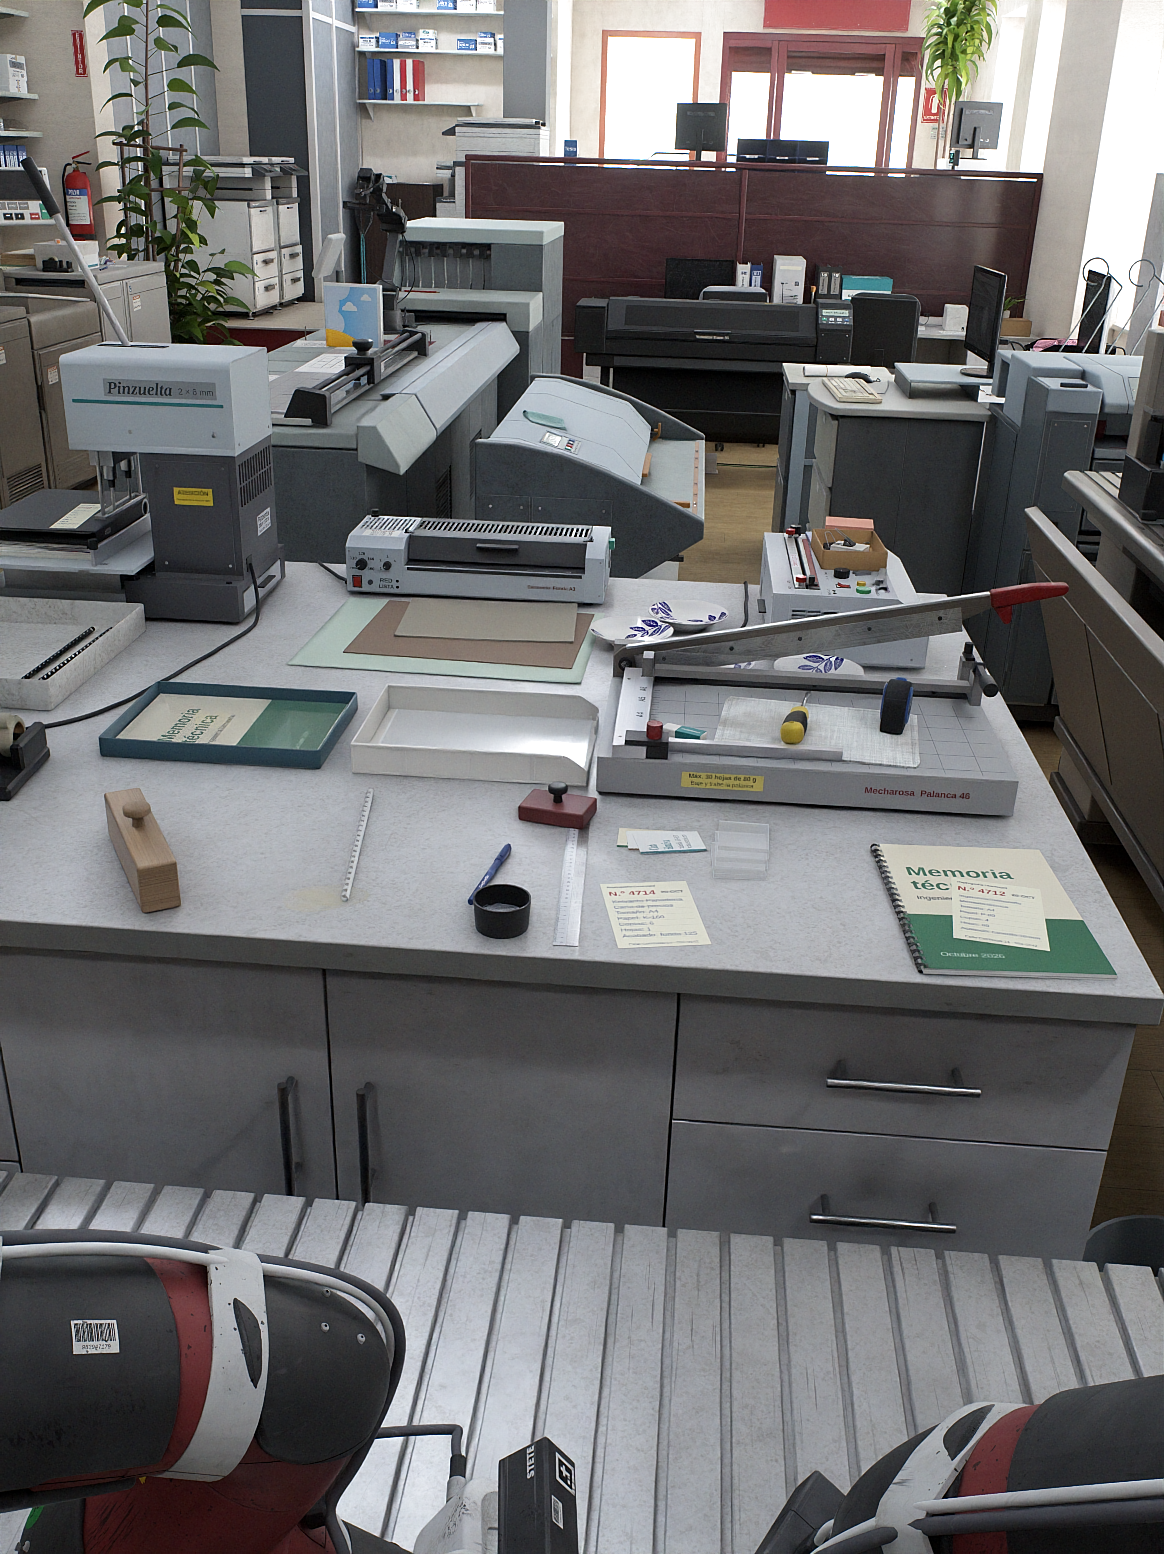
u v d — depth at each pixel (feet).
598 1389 3.956
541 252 19.644
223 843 5.703
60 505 8.724
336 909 5.236
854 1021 5.090
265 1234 4.484
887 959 5.017
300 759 6.385
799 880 5.550
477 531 9.028
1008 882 5.531
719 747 6.177
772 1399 3.941
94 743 6.610
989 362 16.080
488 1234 4.514
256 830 5.820
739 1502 3.633
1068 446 13.657
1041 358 14.774
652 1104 5.316
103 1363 1.524
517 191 30.284
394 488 12.629
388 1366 1.922
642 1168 5.445
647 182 29.995
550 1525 2.088
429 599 8.789
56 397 22.293
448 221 21.202
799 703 6.777
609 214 30.321
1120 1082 5.103
